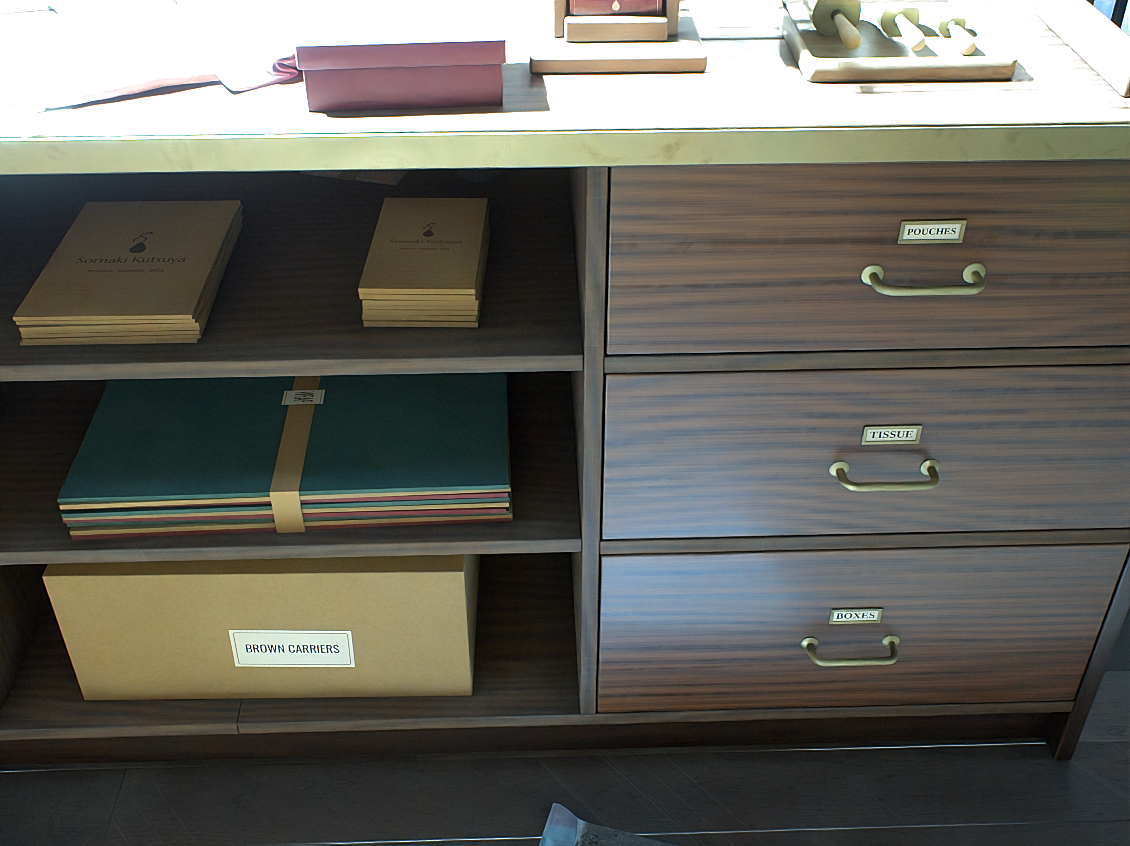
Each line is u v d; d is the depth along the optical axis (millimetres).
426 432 1456
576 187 1350
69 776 1633
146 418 1478
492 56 1079
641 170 1121
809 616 1472
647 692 1543
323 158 1080
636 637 1484
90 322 1244
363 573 1458
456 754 1662
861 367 1260
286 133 1069
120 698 1580
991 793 1612
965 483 1357
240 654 1535
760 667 1523
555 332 1279
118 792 1613
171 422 1472
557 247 1428
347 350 1251
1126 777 1633
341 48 1064
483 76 1093
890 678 1543
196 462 1410
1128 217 1167
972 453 1332
